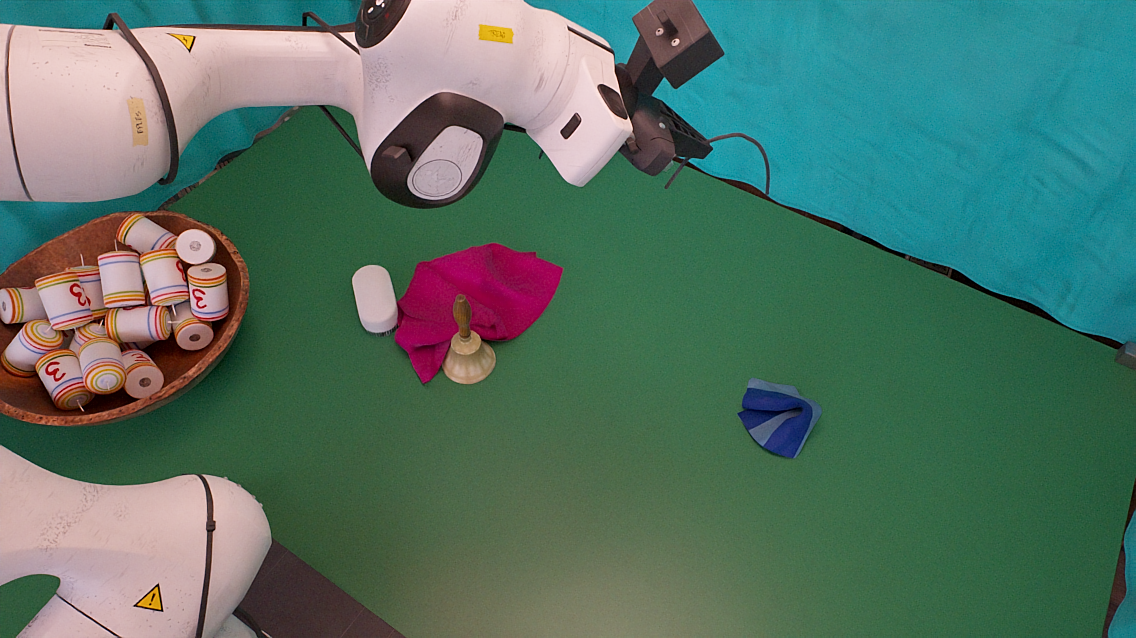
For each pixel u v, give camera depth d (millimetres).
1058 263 1151
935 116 1094
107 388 1001
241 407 1097
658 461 1052
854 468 1049
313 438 1068
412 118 530
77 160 462
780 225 1323
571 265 1264
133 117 471
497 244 1278
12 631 911
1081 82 961
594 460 1052
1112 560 976
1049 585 956
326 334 1175
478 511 1006
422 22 484
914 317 1206
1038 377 1141
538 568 962
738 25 1164
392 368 1139
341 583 949
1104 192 1035
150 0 1155
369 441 1066
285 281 1237
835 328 1192
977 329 1194
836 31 1085
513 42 517
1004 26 959
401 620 923
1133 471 1051
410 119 531
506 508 1009
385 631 871
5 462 497
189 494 562
